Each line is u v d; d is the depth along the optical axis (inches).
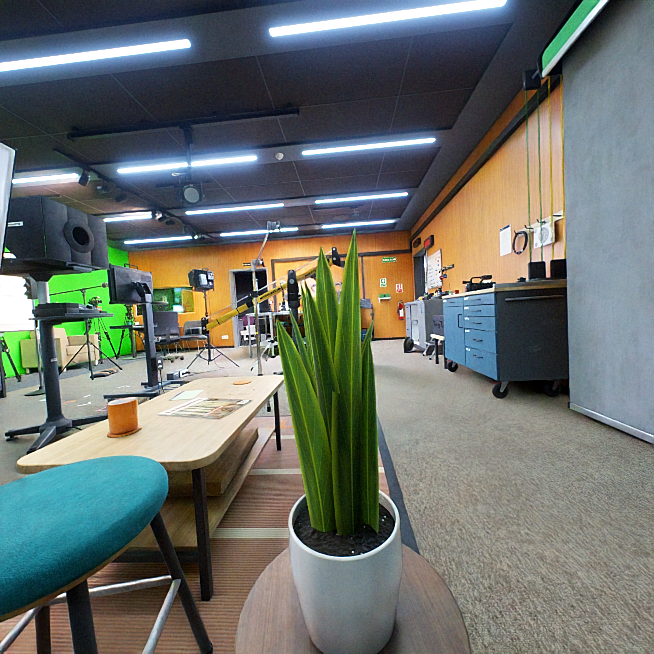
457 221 172.77
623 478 48.46
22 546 14.21
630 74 56.99
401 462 57.42
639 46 55.09
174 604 31.06
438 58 93.40
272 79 97.83
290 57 89.93
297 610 15.65
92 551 14.79
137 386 142.41
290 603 16.05
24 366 203.92
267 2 73.56
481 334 98.84
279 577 17.68
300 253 297.90
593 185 66.48
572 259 73.66
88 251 80.05
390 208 228.10
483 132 133.06
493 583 31.54
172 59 87.14
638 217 56.86
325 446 14.39
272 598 16.40
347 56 90.74
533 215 104.52
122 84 96.41
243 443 53.10
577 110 69.78
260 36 81.57
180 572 24.18
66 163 140.56
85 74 90.65
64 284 238.79
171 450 30.87
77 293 249.90
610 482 47.60
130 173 151.05
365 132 129.56
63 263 75.61
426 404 91.04
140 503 17.66
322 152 141.09
